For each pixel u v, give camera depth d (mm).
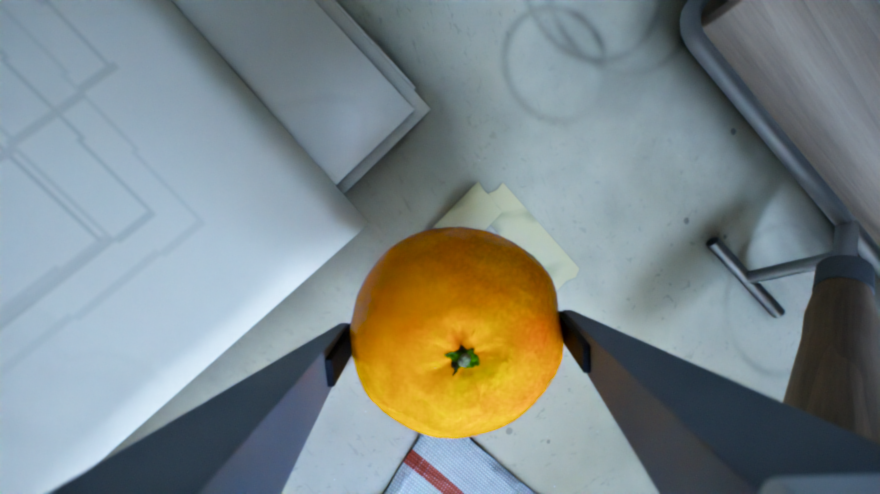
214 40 171
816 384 171
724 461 63
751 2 196
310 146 180
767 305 256
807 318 198
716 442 68
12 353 156
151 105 165
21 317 157
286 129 178
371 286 136
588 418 235
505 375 128
